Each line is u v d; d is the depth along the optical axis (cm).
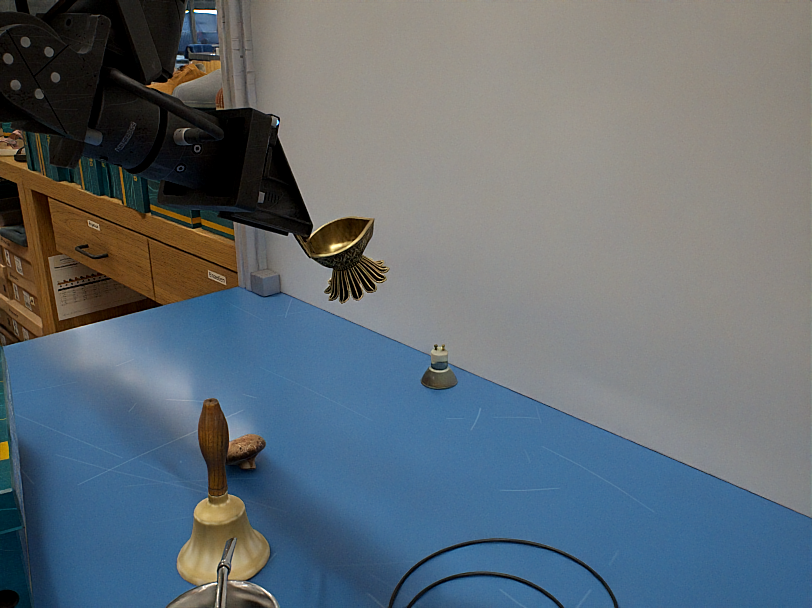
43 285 242.5
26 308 272.9
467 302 104.0
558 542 72.4
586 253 87.9
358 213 116.5
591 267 87.9
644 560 70.1
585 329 90.6
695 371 81.4
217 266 160.6
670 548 71.7
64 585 67.0
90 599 65.4
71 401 98.8
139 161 52.2
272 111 126.5
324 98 115.8
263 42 123.7
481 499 78.9
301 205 63.5
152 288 186.0
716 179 74.8
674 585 67.0
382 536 73.2
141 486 81.0
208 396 100.2
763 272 73.6
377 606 64.6
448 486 81.0
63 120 45.3
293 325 123.2
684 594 66.0
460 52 94.4
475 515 76.3
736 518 76.0
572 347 92.7
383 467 84.4
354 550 71.3
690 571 68.7
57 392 101.2
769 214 71.9
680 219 78.5
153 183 172.3
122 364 109.3
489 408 97.1
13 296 281.6
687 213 77.8
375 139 109.6
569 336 92.6
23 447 88.3
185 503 78.2
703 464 83.4
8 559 61.7
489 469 84.1
